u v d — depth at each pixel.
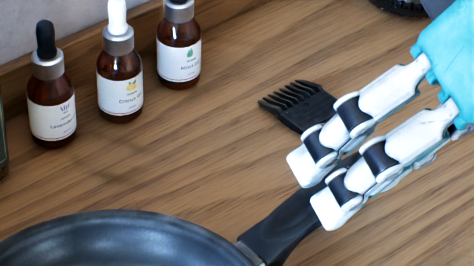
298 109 0.944
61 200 0.873
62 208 0.868
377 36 1.028
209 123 0.940
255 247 0.793
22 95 0.931
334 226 0.654
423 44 0.597
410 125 0.609
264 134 0.932
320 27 1.035
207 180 0.893
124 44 0.893
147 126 0.935
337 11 1.053
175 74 0.954
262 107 0.954
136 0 0.974
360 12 1.053
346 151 0.643
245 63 0.996
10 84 0.917
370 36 1.027
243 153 0.916
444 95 0.598
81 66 0.956
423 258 0.841
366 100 0.618
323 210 0.652
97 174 0.894
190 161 0.908
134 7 0.972
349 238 0.853
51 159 0.905
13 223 0.855
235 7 1.035
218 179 0.894
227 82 0.977
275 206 0.875
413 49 0.608
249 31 1.028
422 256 0.842
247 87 0.973
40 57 0.869
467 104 0.584
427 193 0.889
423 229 0.861
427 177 0.901
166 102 0.957
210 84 0.975
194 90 0.969
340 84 0.979
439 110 0.600
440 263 0.838
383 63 1.001
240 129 0.936
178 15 0.925
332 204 0.644
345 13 1.051
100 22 0.956
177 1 0.922
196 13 1.008
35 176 0.891
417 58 0.607
